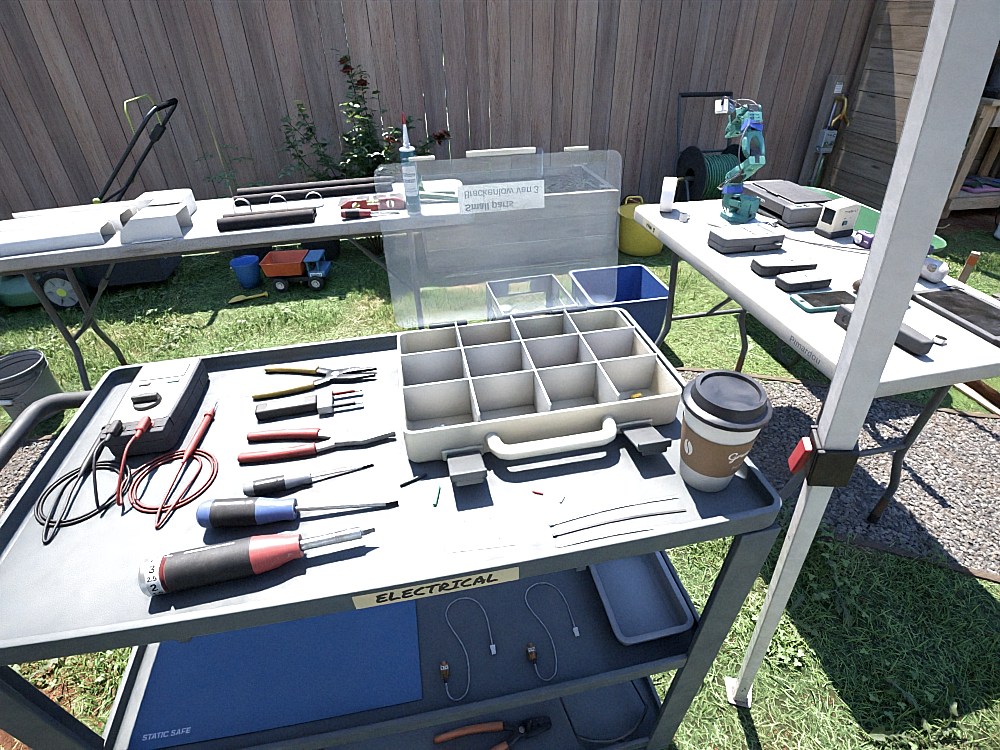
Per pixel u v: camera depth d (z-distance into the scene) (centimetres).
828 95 357.3
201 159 315.2
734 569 58.0
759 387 52.7
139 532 54.4
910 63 316.3
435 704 68.8
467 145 343.3
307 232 169.4
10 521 53.7
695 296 281.6
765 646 91.5
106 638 43.4
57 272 268.7
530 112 338.8
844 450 53.2
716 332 249.4
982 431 187.6
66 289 274.6
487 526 54.5
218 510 53.0
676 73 342.0
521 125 342.5
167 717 67.0
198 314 276.0
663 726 86.6
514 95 330.8
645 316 225.1
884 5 326.4
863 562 143.6
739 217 157.2
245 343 249.0
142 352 245.0
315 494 58.7
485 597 81.8
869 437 186.1
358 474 61.2
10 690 45.8
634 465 61.6
